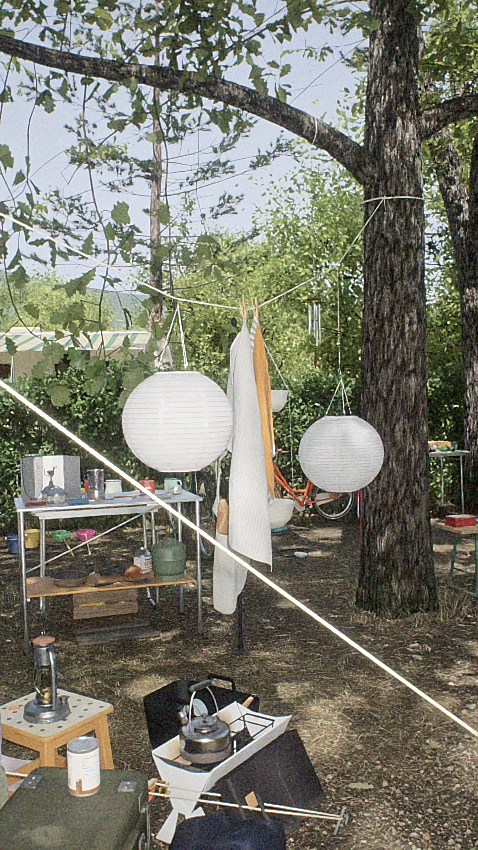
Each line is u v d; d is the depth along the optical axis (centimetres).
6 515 742.9
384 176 457.0
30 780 177.5
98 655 395.4
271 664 376.9
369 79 479.3
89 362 343.7
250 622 449.3
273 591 522.0
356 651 393.5
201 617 424.8
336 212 1085.4
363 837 224.5
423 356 459.6
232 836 190.3
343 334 1180.0
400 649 395.0
